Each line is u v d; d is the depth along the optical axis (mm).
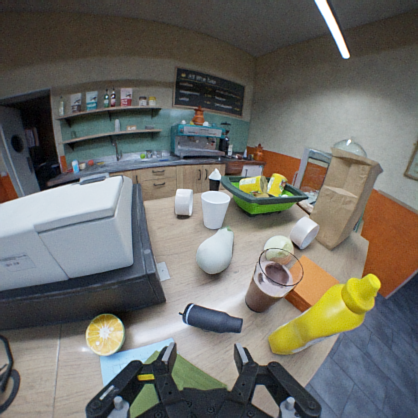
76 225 110
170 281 267
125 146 1610
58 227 101
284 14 547
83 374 76
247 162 2064
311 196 1238
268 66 1526
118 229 141
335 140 1179
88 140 1286
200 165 1743
